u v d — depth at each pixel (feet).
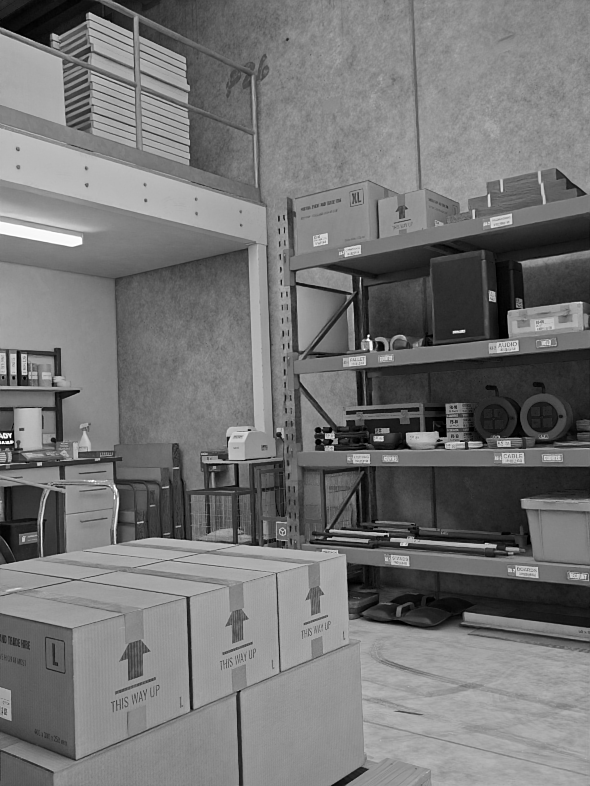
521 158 15.358
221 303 20.346
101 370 22.466
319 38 18.459
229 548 7.879
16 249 18.954
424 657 11.844
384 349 14.980
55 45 17.962
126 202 15.905
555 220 11.979
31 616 5.254
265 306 19.165
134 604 5.496
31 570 7.041
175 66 19.114
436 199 14.005
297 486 14.910
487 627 13.137
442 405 15.414
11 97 15.441
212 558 7.316
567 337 11.751
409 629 13.466
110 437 22.582
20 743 5.183
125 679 5.203
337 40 18.135
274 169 19.277
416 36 16.842
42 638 5.101
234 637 6.044
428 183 16.626
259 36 19.625
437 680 10.777
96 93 17.126
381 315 17.318
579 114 14.666
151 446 21.249
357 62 17.783
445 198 14.289
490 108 15.771
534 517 12.171
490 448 13.136
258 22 19.651
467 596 15.797
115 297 23.010
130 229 17.486
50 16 24.500
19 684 5.257
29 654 5.191
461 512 16.076
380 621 14.081
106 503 19.375
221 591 5.959
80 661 4.937
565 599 14.737
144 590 6.006
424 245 13.350
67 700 4.928
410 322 16.862
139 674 5.297
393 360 13.610
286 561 6.977
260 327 18.992
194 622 5.722
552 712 9.457
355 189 14.328
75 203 15.350
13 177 13.905
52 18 24.442
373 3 17.531
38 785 4.833
